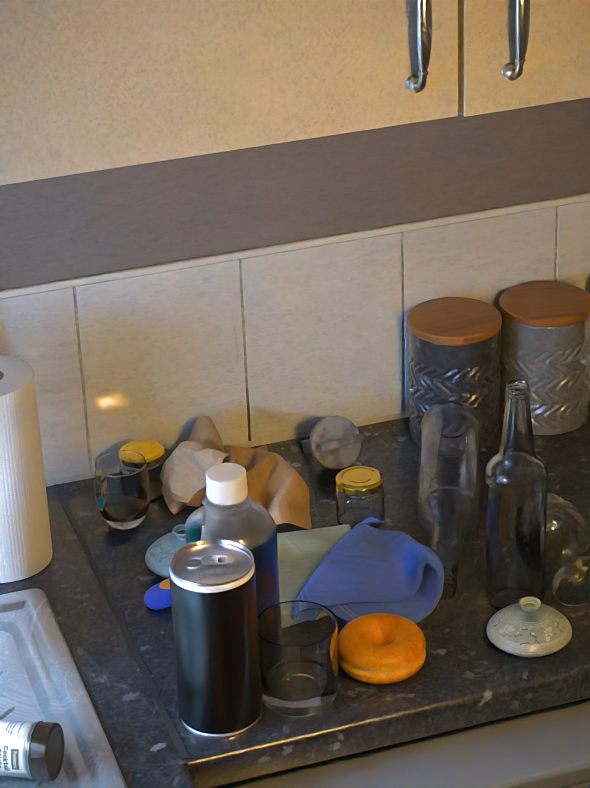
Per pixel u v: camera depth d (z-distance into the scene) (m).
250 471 2.460
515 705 2.137
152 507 2.471
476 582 2.301
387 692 2.122
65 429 2.505
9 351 2.436
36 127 1.997
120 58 1.995
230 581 1.983
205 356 2.525
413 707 2.100
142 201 2.418
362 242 2.528
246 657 2.032
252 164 2.444
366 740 2.092
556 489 2.477
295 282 2.521
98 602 2.291
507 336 2.566
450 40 2.101
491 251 2.594
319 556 2.342
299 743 2.065
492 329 2.504
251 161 2.442
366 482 2.385
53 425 2.497
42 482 2.322
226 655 2.017
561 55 2.150
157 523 2.438
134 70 2.004
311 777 2.106
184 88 2.029
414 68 2.101
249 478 2.462
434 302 2.576
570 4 2.128
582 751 2.129
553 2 2.121
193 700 2.049
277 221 2.487
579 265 2.646
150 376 2.512
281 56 2.048
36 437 2.292
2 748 1.997
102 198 2.400
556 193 2.598
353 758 2.131
